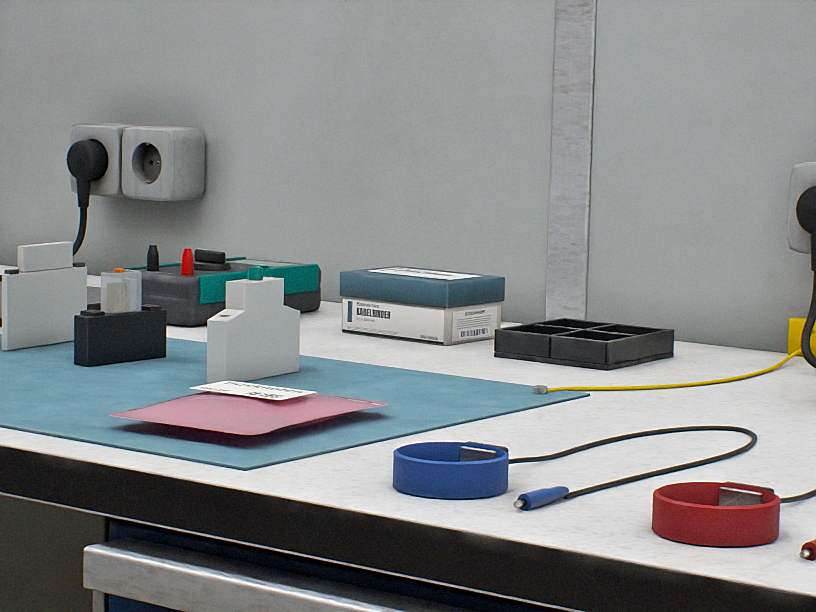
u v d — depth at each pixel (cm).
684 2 173.3
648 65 175.7
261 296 147.7
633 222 177.8
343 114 195.3
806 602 92.9
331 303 195.7
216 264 181.6
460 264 188.8
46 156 219.0
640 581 97.9
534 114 182.8
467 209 187.8
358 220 195.3
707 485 106.6
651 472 117.7
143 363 154.4
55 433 125.7
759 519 101.3
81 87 215.2
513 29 183.4
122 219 213.2
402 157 191.7
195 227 207.4
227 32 202.9
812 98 167.2
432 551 105.0
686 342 174.4
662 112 175.3
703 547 101.0
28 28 219.1
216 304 178.1
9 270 158.5
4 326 158.9
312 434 127.3
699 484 106.6
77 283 165.0
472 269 188.0
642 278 177.7
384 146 192.8
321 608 109.0
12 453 122.6
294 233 200.0
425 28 189.0
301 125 198.4
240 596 112.3
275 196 201.0
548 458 121.5
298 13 197.6
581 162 180.0
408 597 109.7
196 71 205.7
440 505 109.1
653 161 176.2
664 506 102.4
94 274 216.2
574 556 100.0
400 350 165.8
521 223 184.5
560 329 165.3
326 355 162.1
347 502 109.3
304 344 167.9
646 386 148.8
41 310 161.8
